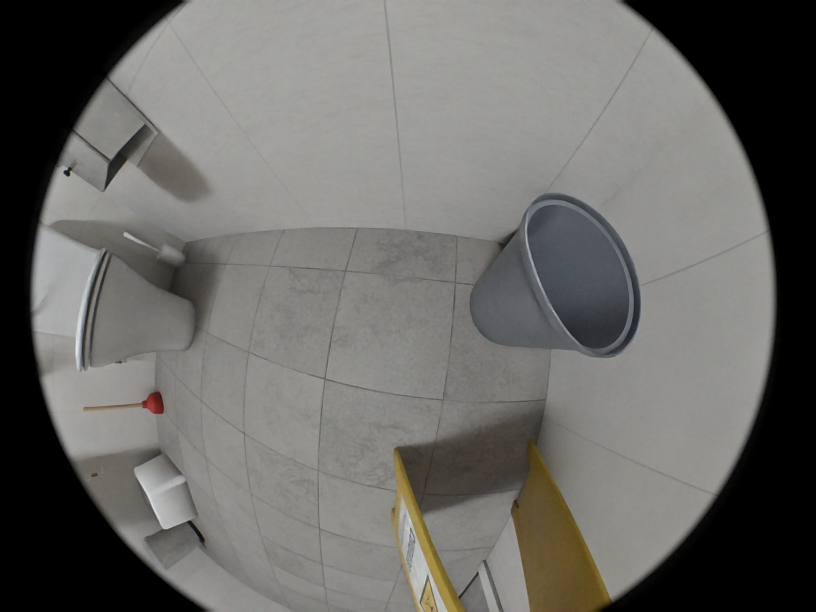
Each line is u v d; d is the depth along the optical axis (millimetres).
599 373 209
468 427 347
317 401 382
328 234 505
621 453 99
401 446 344
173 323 350
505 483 287
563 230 231
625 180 139
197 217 407
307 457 338
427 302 432
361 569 186
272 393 389
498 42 58
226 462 314
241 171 261
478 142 204
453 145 220
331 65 101
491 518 251
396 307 434
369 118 187
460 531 245
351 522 270
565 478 176
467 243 468
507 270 218
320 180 321
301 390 391
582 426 204
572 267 264
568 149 155
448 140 213
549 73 69
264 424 364
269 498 284
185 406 369
